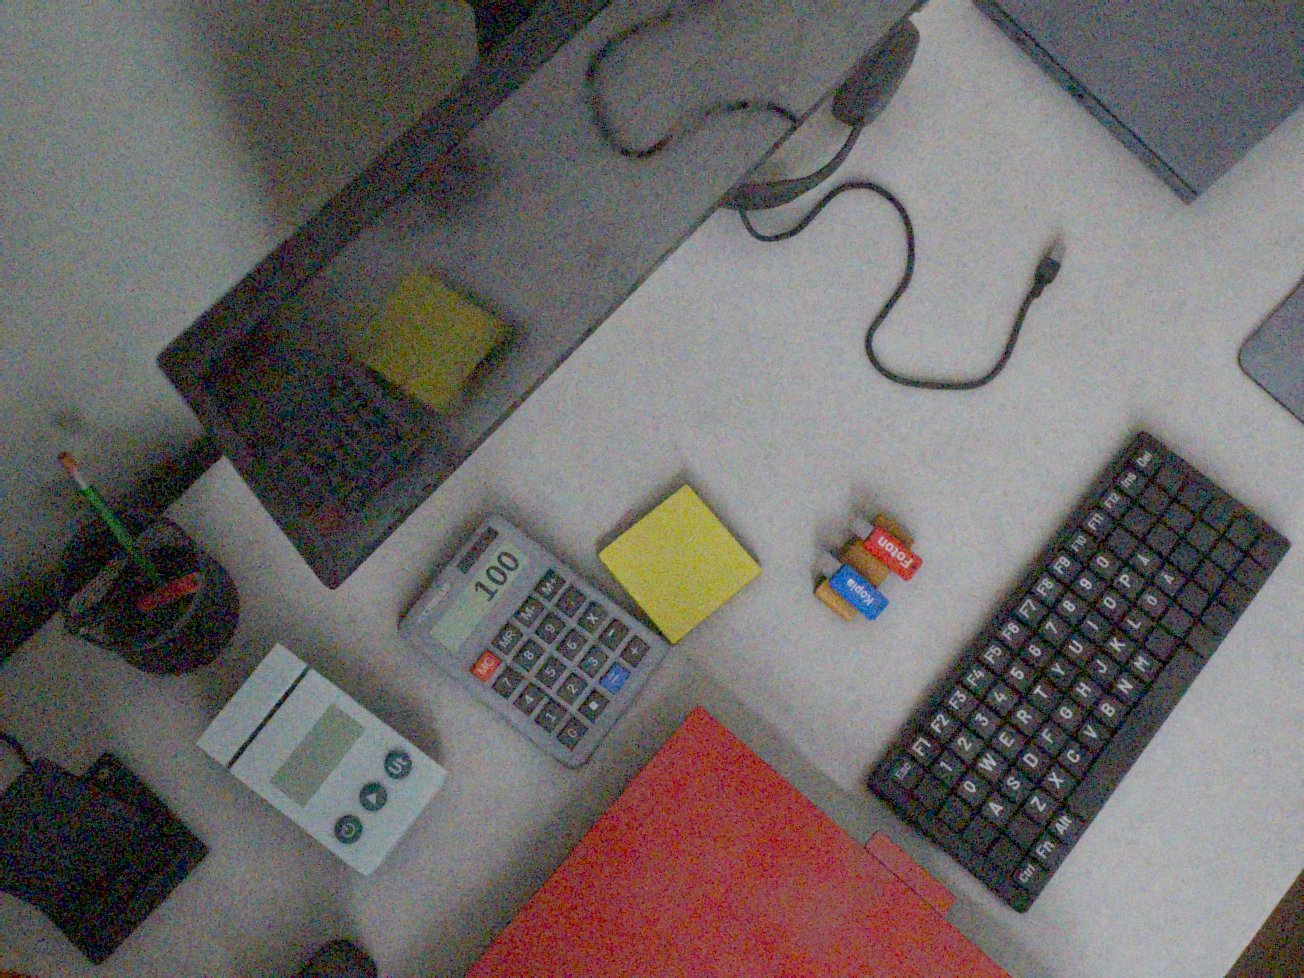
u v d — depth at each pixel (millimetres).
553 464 938
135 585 838
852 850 834
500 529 904
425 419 681
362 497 688
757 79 721
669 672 905
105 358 791
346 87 792
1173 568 925
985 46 1044
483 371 700
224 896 853
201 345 462
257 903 853
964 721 894
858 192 1006
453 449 754
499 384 737
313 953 847
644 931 815
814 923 822
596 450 943
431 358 628
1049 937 872
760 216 996
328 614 903
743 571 915
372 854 826
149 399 864
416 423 675
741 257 987
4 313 688
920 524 941
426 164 489
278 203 822
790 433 953
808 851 833
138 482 932
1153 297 996
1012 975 865
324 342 524
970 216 1005
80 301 732
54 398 778
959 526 942
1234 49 1027
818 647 914
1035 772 884
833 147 1015
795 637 915
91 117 637
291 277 472
